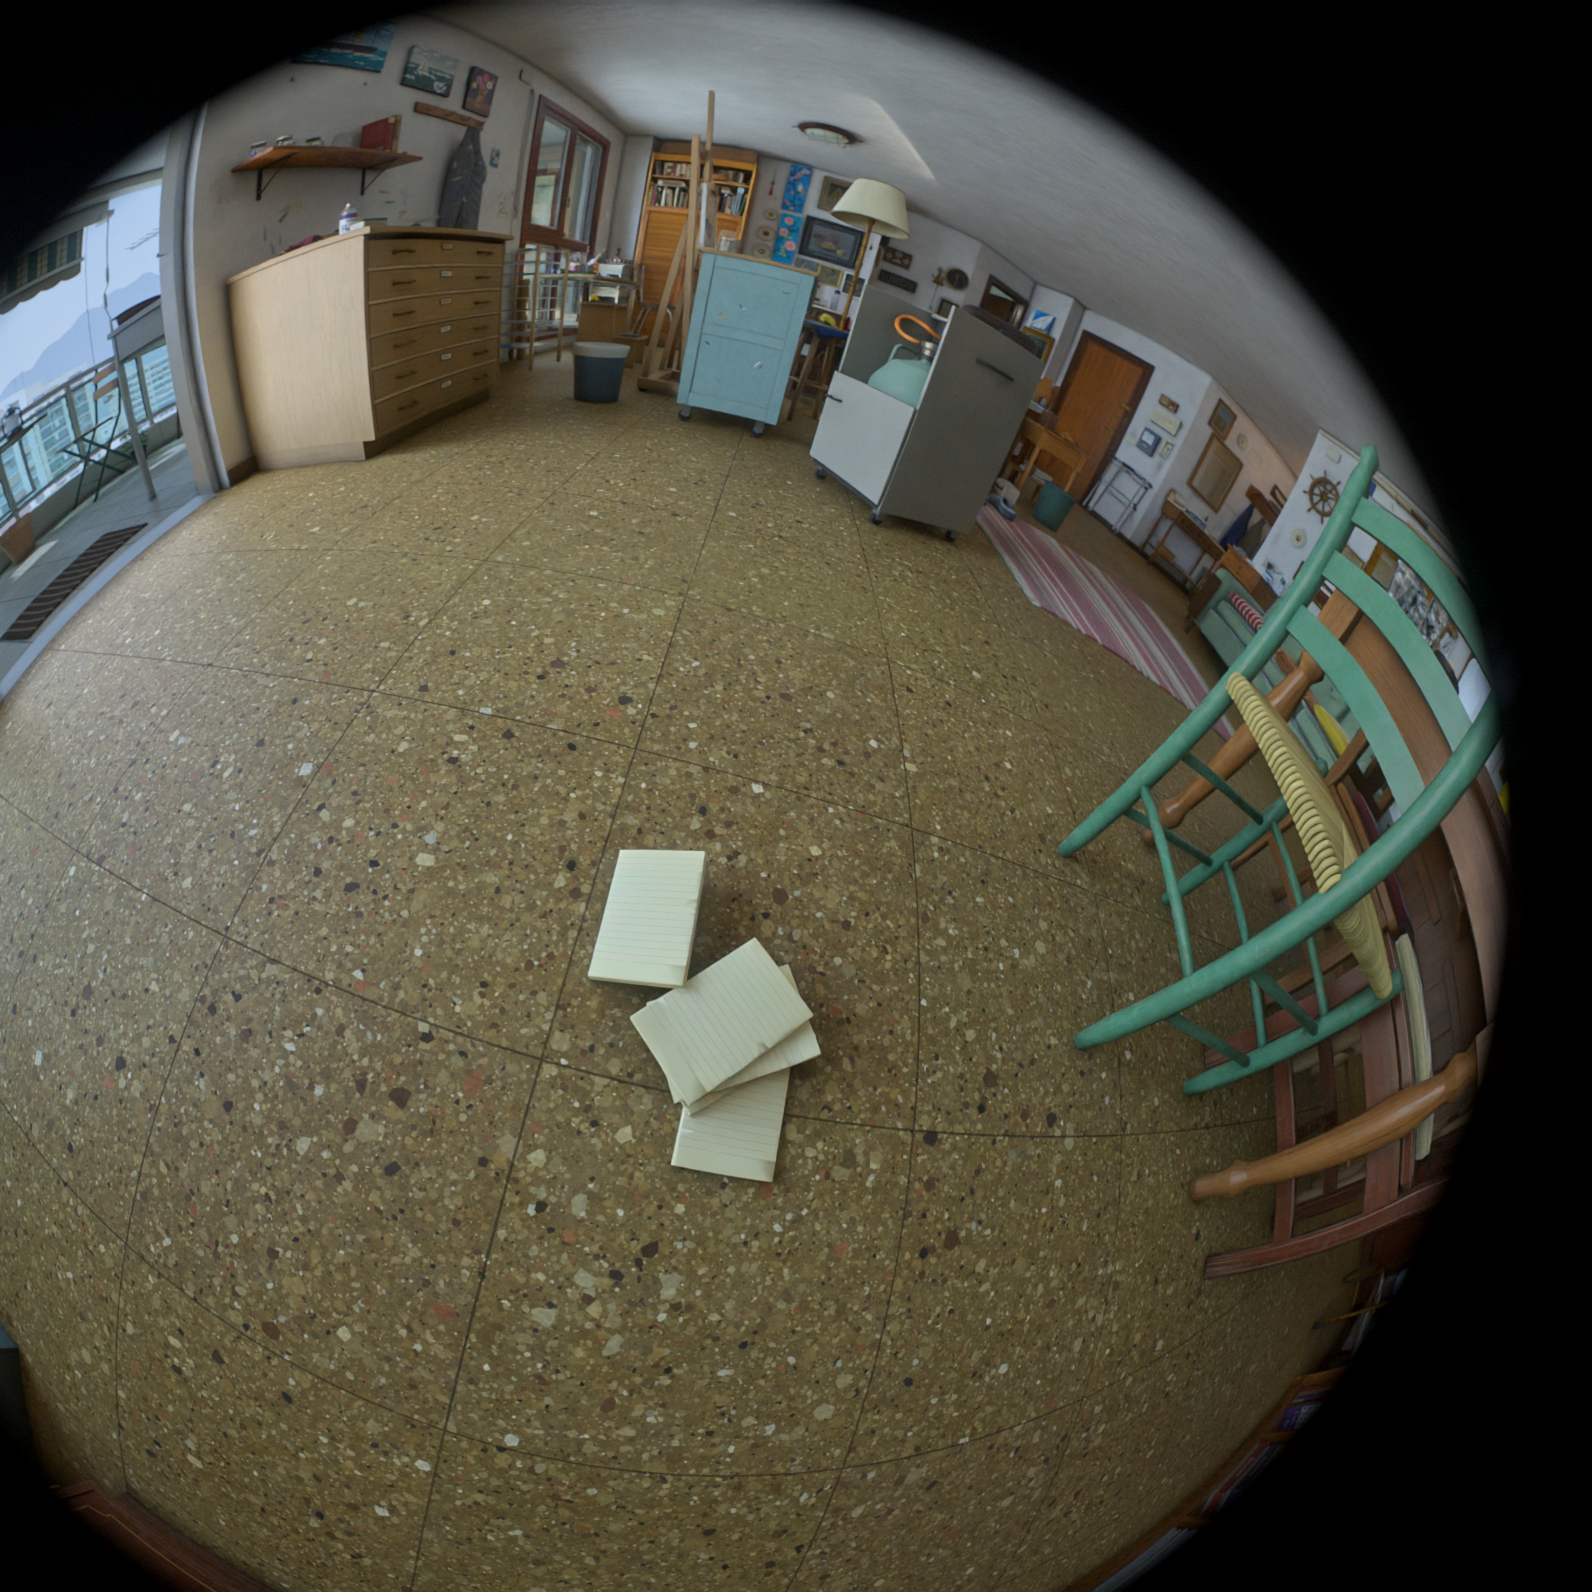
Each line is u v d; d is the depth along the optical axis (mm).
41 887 434
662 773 668
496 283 1193
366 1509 177
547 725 687
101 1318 193
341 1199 371
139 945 443
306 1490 169
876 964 568
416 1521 183
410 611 792
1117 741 951
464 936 525
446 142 659
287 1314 293
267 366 877
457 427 1418
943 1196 434
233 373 865
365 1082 433
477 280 1092
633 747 685
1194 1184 410
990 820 717
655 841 615
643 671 767
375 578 842
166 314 487
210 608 775
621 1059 484
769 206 2168
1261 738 301
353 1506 175
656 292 2999
